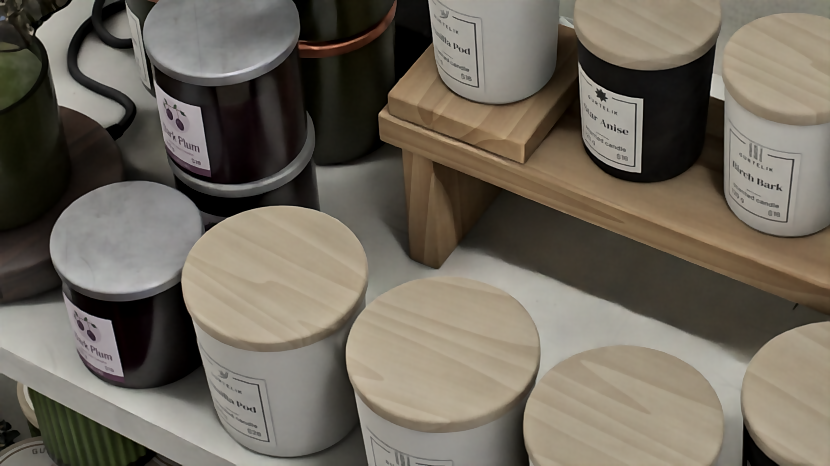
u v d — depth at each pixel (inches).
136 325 38.51
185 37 38.71
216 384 37.58
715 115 39.29
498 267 41.84
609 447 33.71
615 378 34.82
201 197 40.26
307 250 37.40
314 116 43.27
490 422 34.69
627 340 40.21
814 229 36.66
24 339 40.86
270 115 38.98
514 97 38.83
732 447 38.08
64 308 41.46
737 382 39.26
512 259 41.99
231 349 36.29
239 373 36.72
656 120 36.83
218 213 40.35
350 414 38.30
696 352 39.89
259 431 37.78
